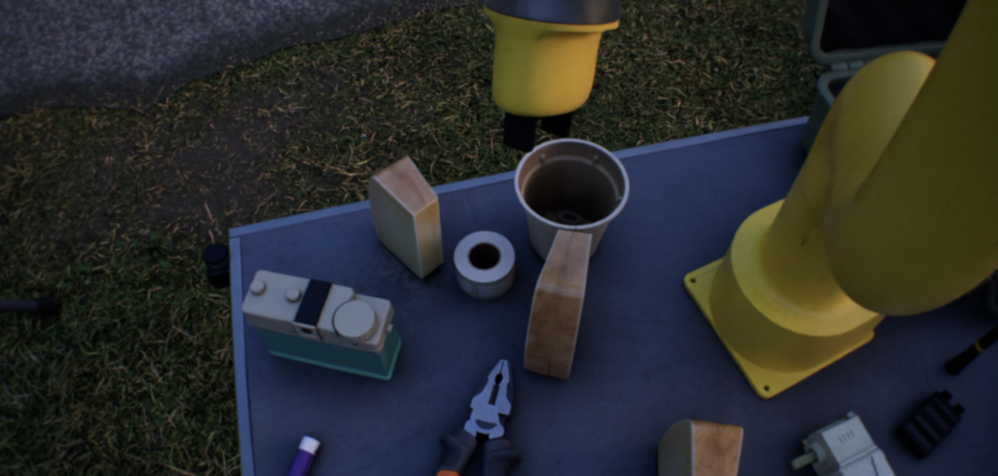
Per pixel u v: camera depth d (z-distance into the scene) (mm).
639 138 1495
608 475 513
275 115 1559
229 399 1180
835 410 533
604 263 618
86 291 1304
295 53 1680
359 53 1671
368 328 497
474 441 511
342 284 612
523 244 631
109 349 1233
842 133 365
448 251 629
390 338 543
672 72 1610
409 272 618
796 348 511
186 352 1231
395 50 1668
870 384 544
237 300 605
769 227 541
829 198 352
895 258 289
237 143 1515
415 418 542
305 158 1485
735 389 548
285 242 639
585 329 582
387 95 1585
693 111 1538
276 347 557
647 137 1496
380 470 519
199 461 1097
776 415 534
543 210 640
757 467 511
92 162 1502
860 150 340
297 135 1523
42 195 1452
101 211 1419
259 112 1567
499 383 557
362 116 1550
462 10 1754
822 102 623
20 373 1207
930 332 568
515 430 535
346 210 657
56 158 1501
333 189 1418
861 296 328
